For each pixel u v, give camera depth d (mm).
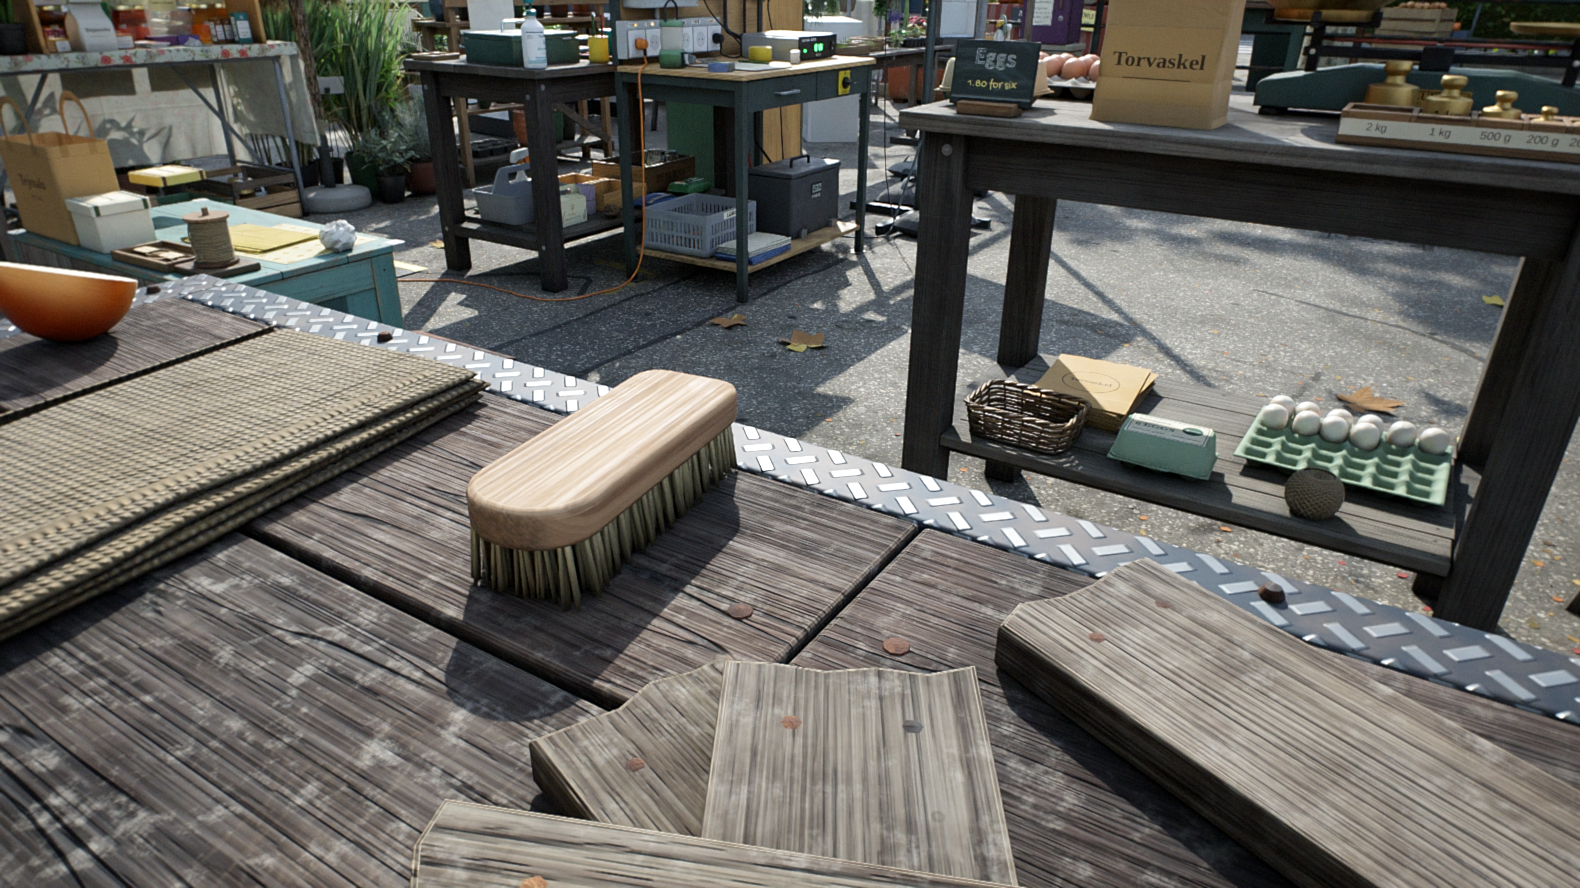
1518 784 274
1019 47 1458
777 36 3629
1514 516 1322
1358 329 3276
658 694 306
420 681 339
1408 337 3209
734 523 437
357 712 325
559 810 281
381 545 417
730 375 2825
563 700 332
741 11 3852
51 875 265
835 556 414
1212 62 1354
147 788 294
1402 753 285
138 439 459
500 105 5938
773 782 249
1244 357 3018
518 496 365
